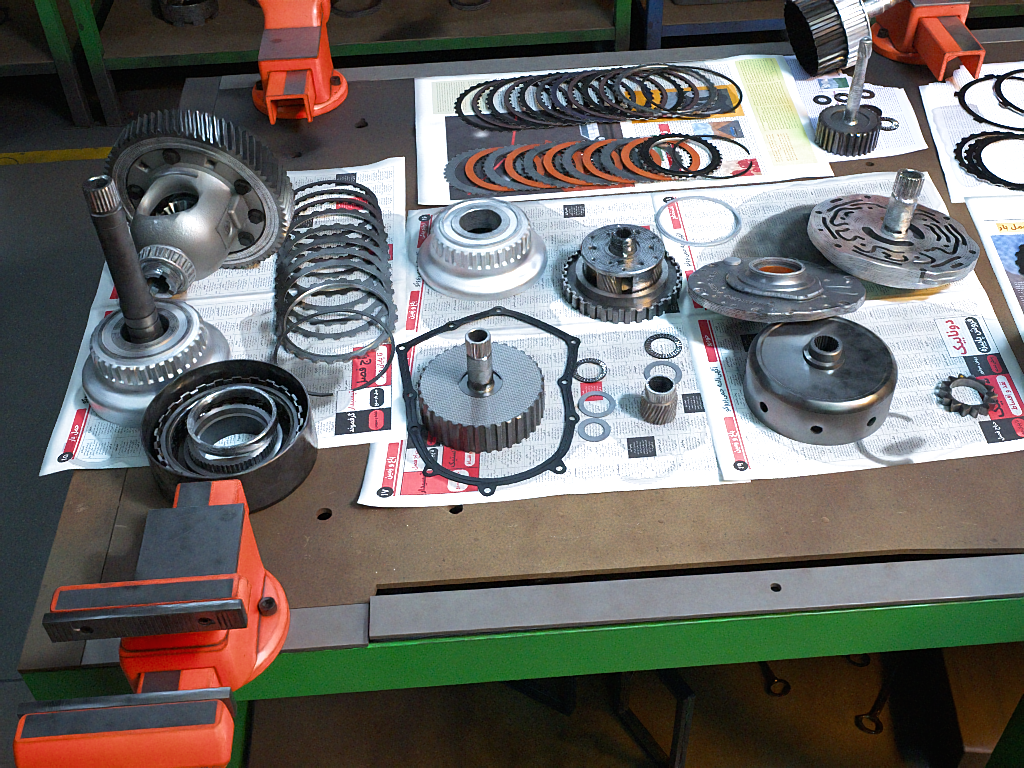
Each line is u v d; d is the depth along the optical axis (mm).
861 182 1562
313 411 1270
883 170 1588
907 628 1089
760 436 1221
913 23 1757
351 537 1138
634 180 1579
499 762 1634
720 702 1693
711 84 1768
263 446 1181
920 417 1235
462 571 1103
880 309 1369
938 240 1408
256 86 1769
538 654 1077
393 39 3283
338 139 1693
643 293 1364
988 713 1568
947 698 1606
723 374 1293
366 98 1780
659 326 1358
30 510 2300
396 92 1790
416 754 1647
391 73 1834
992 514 1134
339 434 1242
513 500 1167
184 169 1334
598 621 1046
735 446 1211
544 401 1251
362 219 1539
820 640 1093
